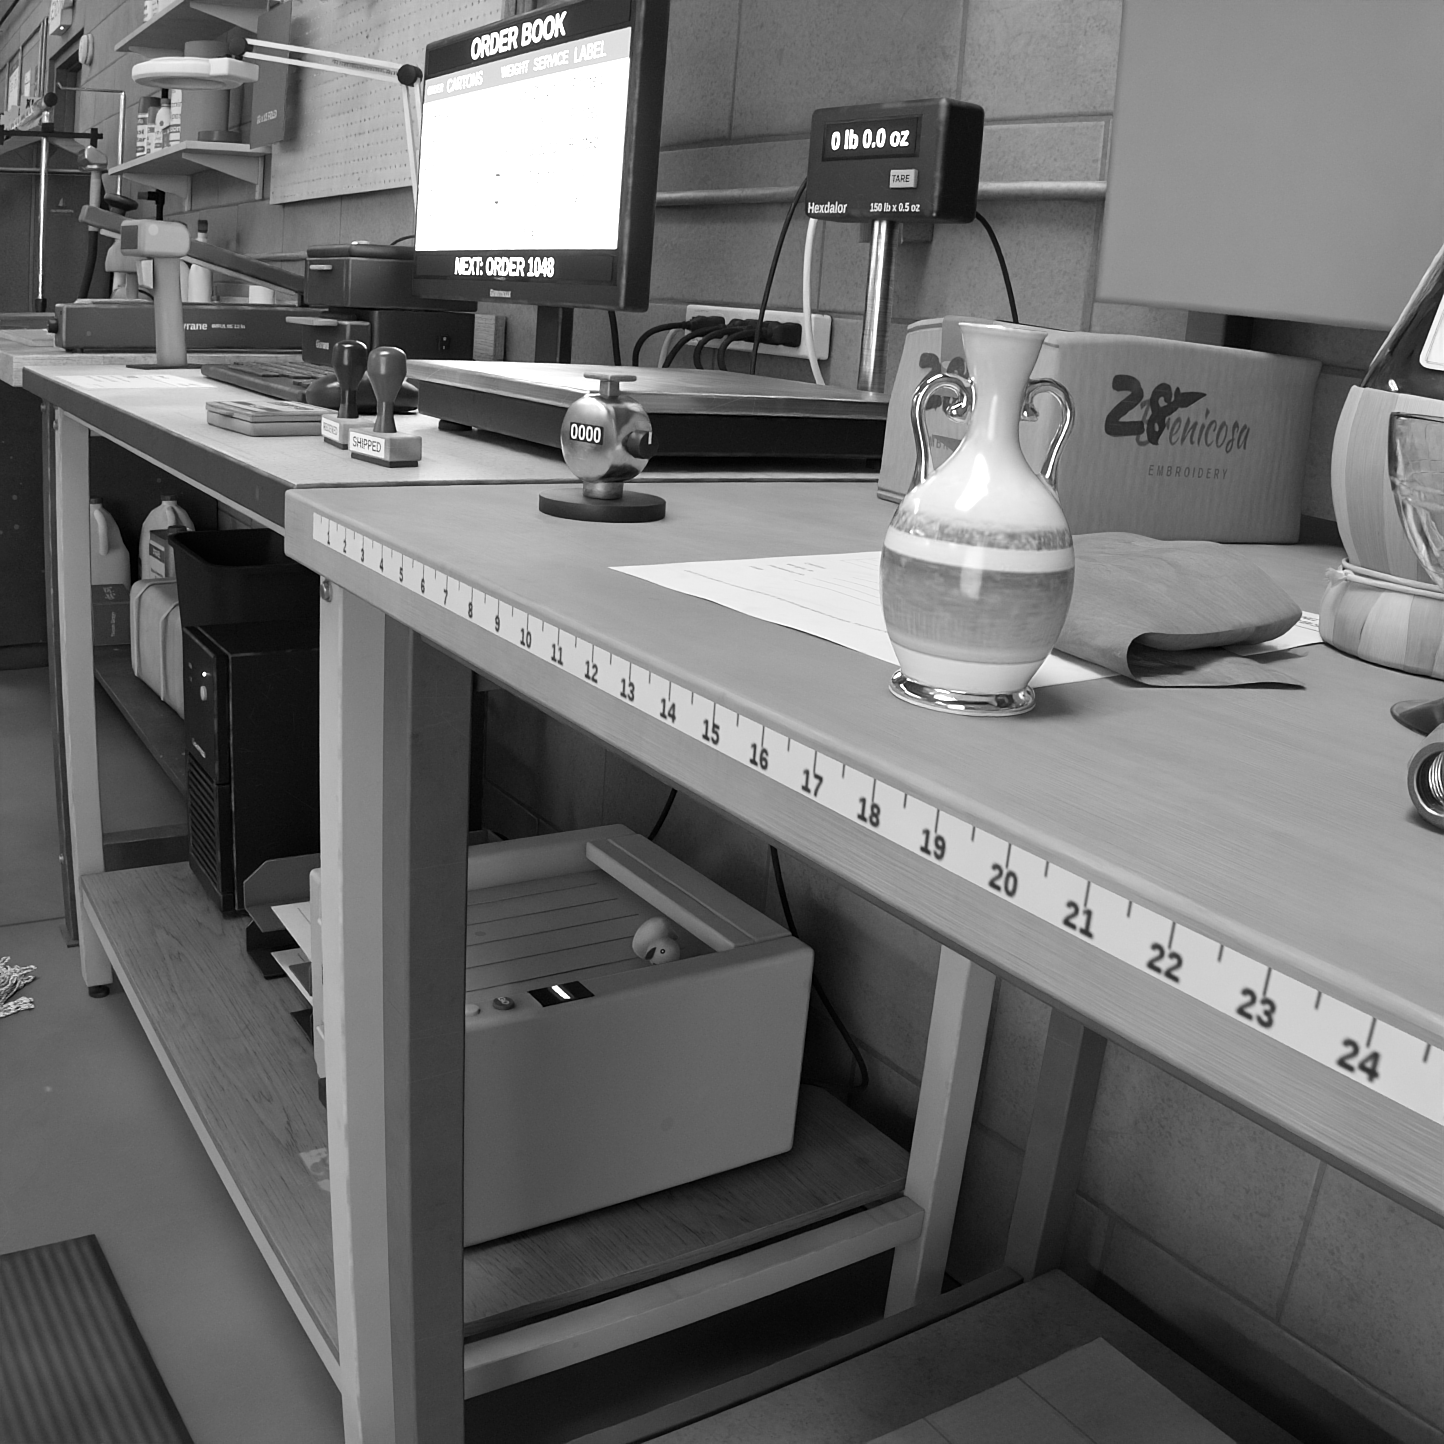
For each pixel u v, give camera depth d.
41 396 1.634
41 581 3.585
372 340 1.826
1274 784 0.383
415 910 0.824
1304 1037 0.272
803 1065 1.757
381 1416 1.065
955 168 1.118
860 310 1.536
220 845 1.809
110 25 4.844
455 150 1.645
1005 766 0.381
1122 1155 1.326
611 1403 1.323
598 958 1.382
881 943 1.610
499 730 2.399
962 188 1.128
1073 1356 1.027
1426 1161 0.250
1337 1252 1.121
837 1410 1.110
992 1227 1.489
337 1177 1.008
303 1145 1.368
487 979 1.321
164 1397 1.246
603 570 0.609
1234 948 0.286
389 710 0.812
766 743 0.419
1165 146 0.868
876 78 1.473
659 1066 1.290
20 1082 1.759
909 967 1.572
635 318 1.926
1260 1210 1.190
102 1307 1.356
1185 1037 0.299
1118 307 1.240
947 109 1.099
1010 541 0.408
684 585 0.589
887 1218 1.356
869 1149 1.446
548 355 1.619
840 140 1.203
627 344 1.949
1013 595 0.411
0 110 7.760
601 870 1.597
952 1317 1.233
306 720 1.831
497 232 1.568
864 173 1.184
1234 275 0.838
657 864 1.533
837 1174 1.398
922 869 0.367
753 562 0.654
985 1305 1.252
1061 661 0.507
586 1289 1.204
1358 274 0.765
